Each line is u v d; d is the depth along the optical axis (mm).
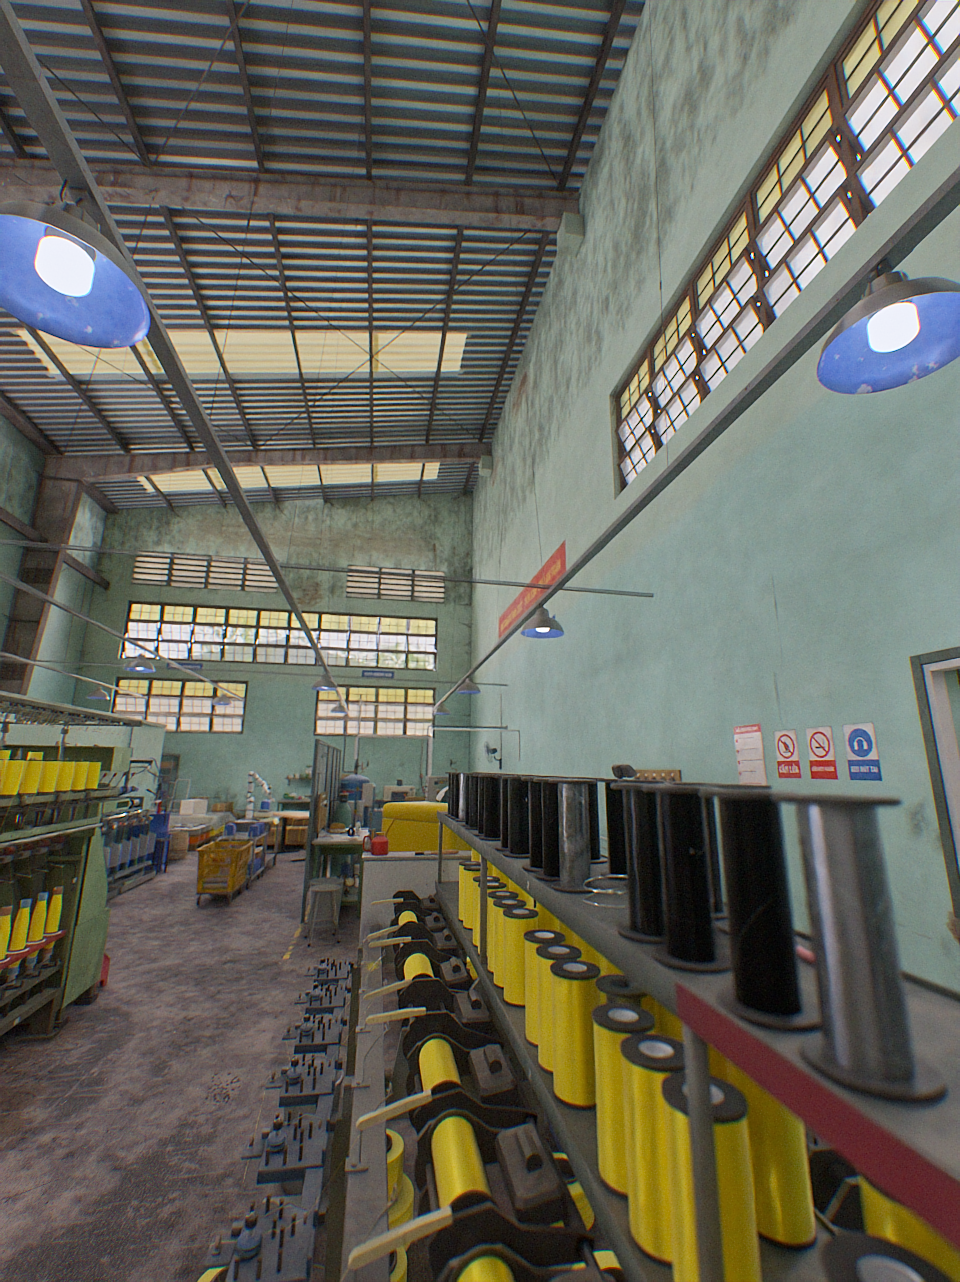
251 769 14436
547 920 1408
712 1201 473
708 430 2648
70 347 9817
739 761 3966
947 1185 271
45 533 12115
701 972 548
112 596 14822
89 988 3886
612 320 6752
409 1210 1866
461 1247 677
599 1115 700
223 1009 3801
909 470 2782
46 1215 2051
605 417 6816
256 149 7039
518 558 10942
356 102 6828
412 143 7375
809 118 3754
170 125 6785
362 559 16244
